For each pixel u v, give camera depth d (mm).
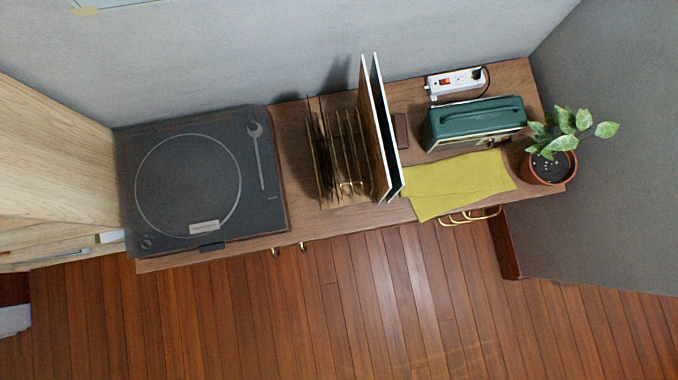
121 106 1108
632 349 1770
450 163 1187
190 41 870
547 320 1794
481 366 1767
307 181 1200
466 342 1784
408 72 1248
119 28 785
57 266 1865
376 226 1176
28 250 1497
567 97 1146
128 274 1854
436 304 1812
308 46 982
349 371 1772
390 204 1185
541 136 1016
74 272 1859
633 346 1772
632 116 926
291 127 1228
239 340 1799
